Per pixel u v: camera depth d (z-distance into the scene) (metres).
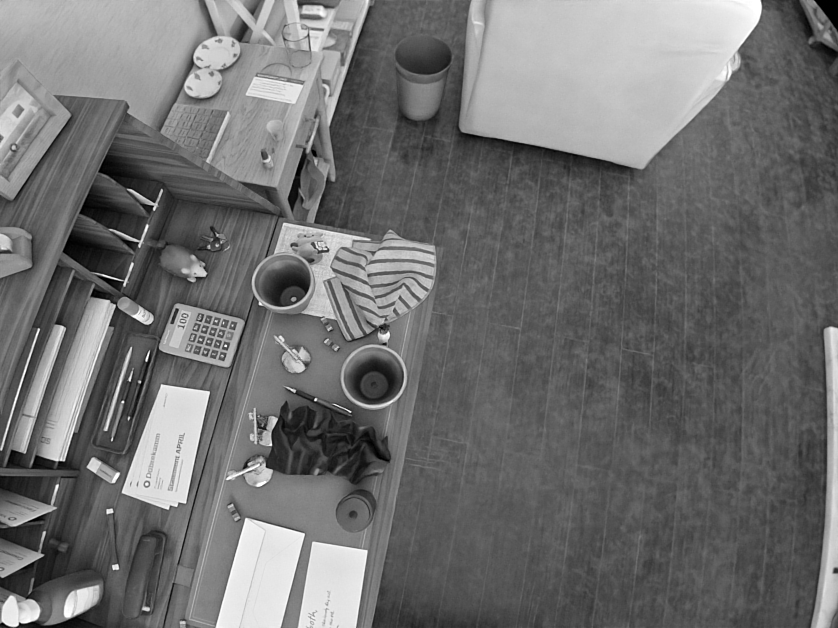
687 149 1.932
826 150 1.970
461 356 1.663
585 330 1.696
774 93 2.055
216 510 0.818
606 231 1.810
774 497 1.532
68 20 0.812
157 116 1.204
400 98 1.866
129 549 0.795
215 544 0.802
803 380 1.653
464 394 1.626
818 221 1.853
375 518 0.820
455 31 2.092
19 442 0.695
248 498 0.825
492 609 1.437
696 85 1.352
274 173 1.170
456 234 1.796
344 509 0.657
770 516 1.514
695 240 1.807
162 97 1.203
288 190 1.305
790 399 1.632
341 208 1.821
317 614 0.773
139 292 0.930
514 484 1.545
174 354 0.891
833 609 1.374
